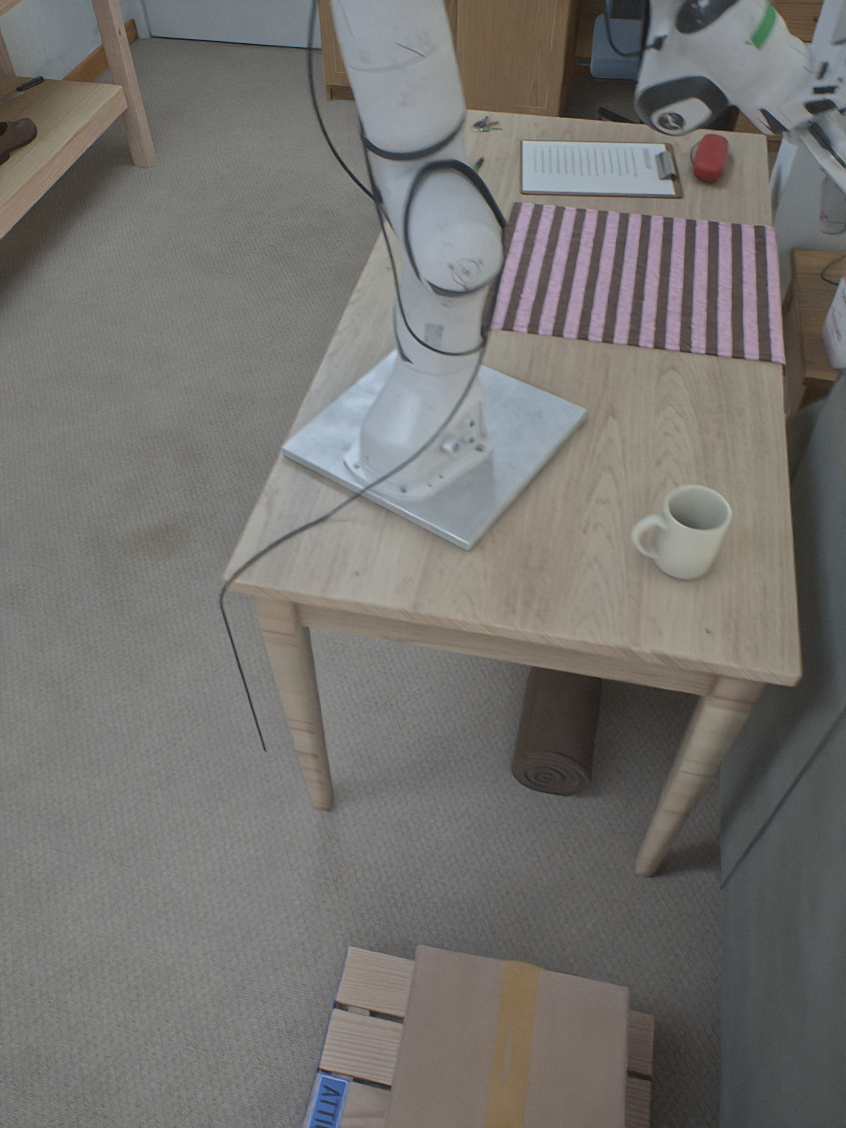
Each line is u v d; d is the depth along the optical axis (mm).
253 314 2789
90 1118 1412
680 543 1087
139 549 2173
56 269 2966
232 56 4071
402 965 1516
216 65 4010
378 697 1898
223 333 2728
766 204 1726
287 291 2867
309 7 3968
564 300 1523
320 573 1151
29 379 2598
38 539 2198
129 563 2145
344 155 3450
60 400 2535
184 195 3269
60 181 3347
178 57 4072
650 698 1888
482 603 1116
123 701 1899
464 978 1240
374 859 1673
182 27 4153
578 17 3668
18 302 2847
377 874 1655
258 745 1829
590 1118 1131
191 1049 1473
